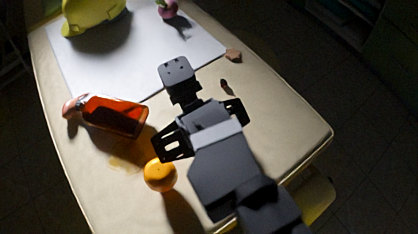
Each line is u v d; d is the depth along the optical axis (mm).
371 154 1377
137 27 875
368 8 1480
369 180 1289
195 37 846
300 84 1643
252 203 206
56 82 743
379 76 1692
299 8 2062
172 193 577
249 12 2038
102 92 721
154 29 868
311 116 695
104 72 761
